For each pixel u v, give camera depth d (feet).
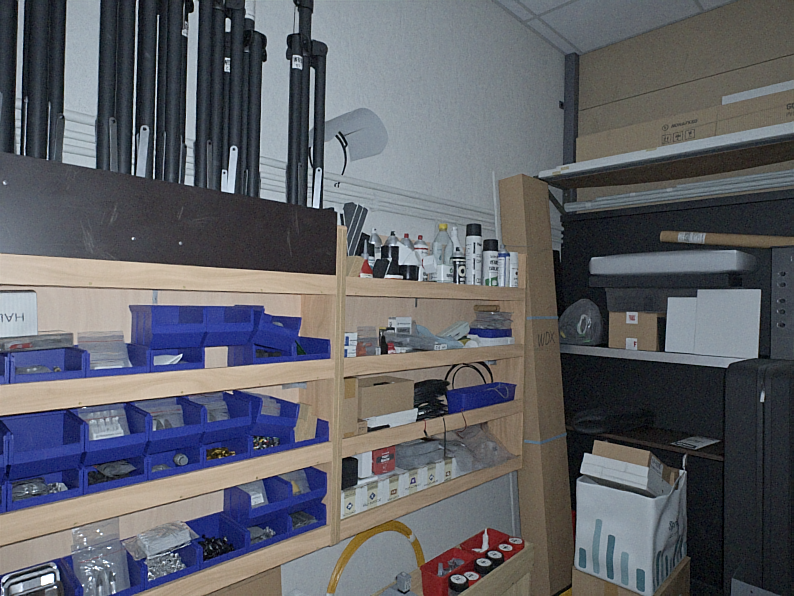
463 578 5.451
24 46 3.404
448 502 7.103
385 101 6.182
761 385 4.915
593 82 9.151
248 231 4.222
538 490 7.209
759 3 7.397
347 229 5.481
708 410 7.521
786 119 6.422
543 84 8.847
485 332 6.951
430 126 6.767
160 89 4.012
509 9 7.960
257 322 4.367
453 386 6.992
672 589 6.075
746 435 5.043
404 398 5.663
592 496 6.129
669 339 7.089
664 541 5.845
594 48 9.085
